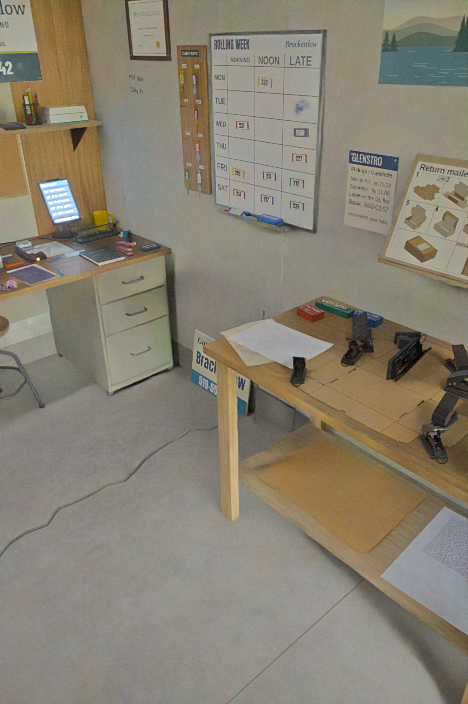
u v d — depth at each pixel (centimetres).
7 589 197.5
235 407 199.4
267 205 231.0
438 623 161.7
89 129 312.0
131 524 223.2
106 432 276.1
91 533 219.5
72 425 281.6
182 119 252.7
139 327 299.4
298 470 218.1
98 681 168.6
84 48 294.8
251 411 289.9
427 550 184.7
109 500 235.1
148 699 163.8
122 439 271.1
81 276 261.6
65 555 210.2
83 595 194.9
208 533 218.6
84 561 207.7
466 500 126.8
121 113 291.0
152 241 300.9
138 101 276.4
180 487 241.3
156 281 296.1
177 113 256.9
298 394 162.0
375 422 149.2
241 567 204.2
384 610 188.0
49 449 265.2
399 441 142.1
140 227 314.3
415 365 174.7
